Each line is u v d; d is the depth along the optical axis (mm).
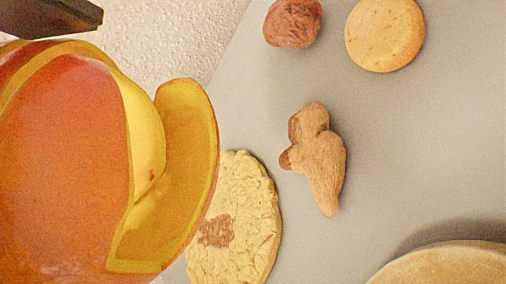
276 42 271
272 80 287
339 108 235
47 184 88
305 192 229
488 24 191
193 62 371
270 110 276
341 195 212
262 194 240
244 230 237
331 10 271
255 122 283
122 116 105
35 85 101
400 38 211
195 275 254
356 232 198
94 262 93
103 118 101
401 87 211
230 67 331
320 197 205
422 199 182
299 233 222
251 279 222
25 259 87
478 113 179
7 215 86
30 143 90
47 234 87
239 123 295
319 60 261
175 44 355
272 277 223
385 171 200
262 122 278
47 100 98
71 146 93
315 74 259
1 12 114
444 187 177
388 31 218
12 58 115
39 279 89
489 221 160
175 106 154
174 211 138
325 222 213
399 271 153
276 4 262
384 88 218
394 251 182
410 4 218
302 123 231
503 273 129
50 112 96
